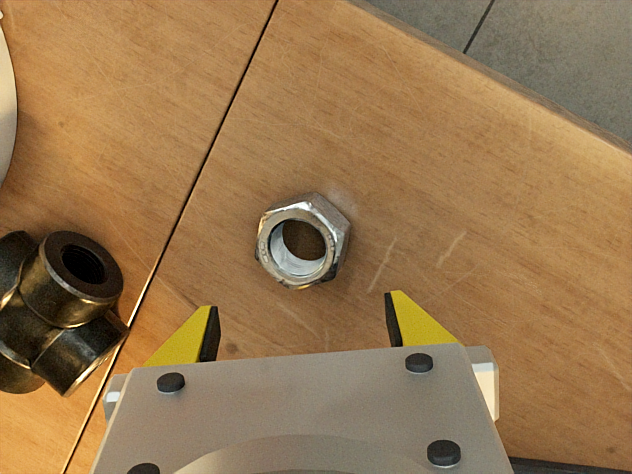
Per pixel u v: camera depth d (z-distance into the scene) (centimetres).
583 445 32.3
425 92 30.0
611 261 30.1
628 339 30.8
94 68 32.7
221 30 31.1
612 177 29.3
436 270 31.7
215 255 33.7
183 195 33.3
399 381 17.6
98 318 33.1
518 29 111.4
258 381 18.0
